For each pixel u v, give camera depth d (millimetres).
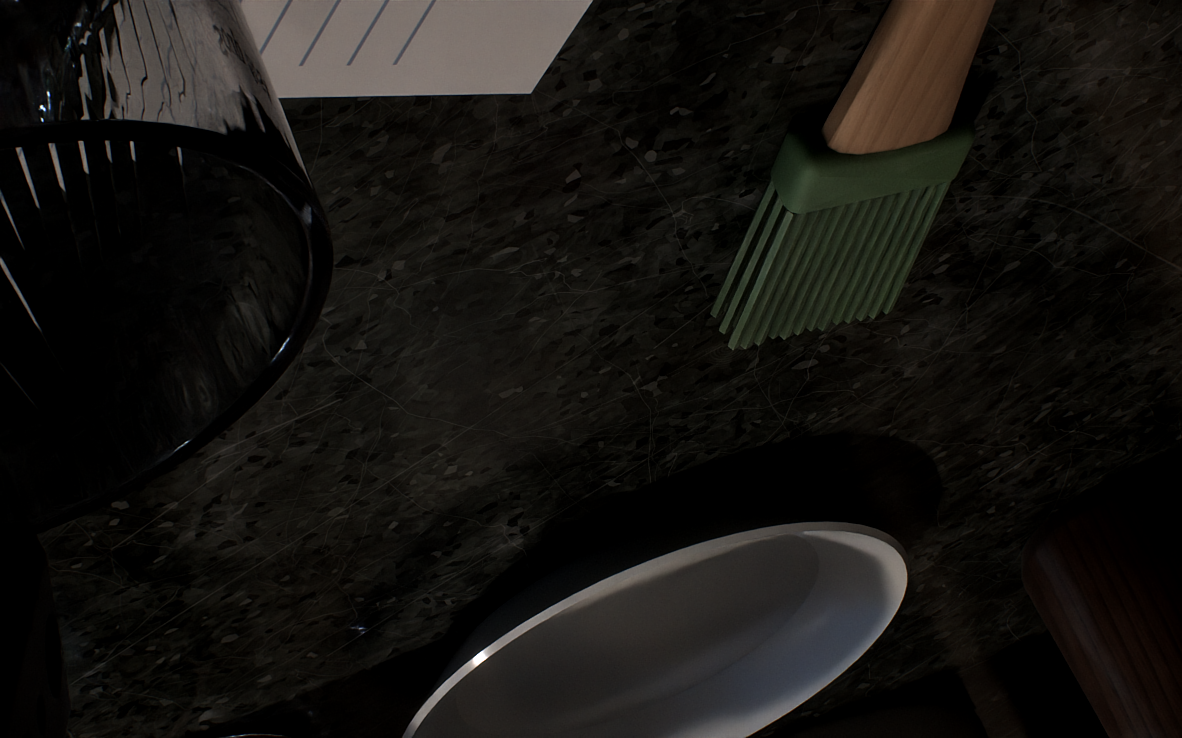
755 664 745
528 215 546
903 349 650
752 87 539
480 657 656
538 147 528
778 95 544
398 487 614
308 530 614
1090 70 580
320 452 589
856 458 687
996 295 645
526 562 666
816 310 596
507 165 529
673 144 545
